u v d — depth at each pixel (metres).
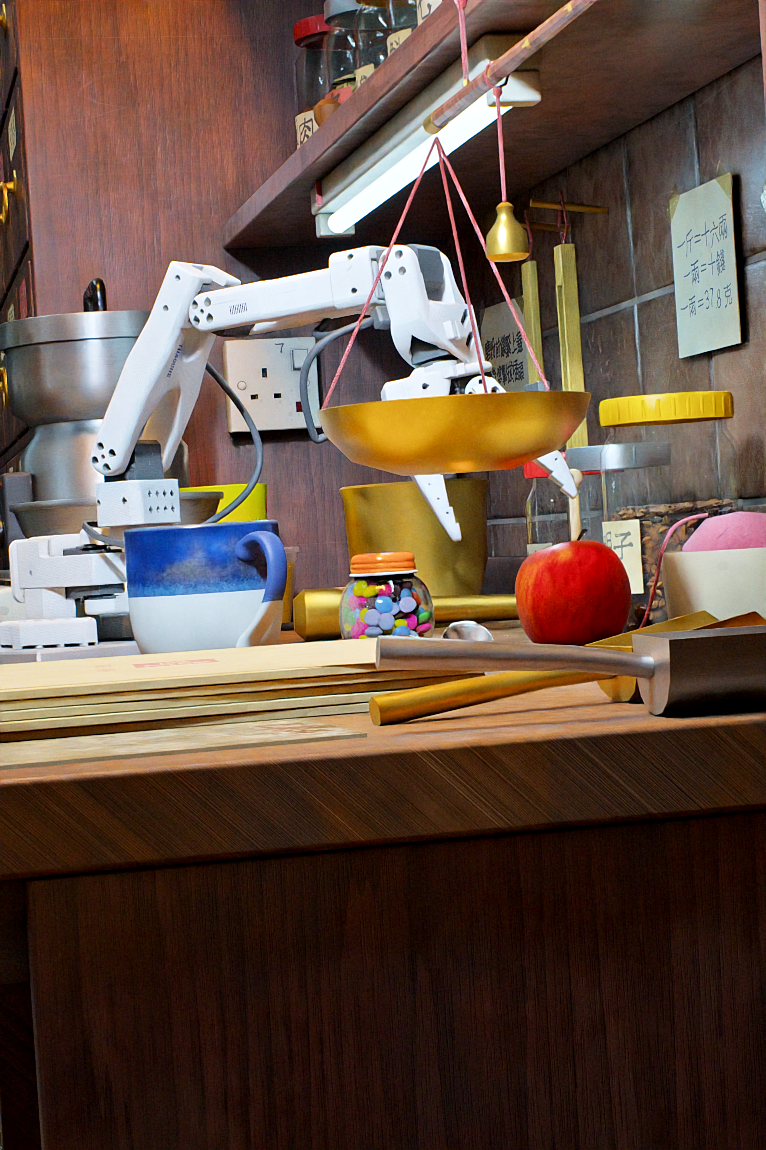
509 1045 0.858
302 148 1.816
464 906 0.855
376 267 1.410
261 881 0.839
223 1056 0.836
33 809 0.818
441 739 0.861
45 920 0.823
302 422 2.239
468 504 1.887
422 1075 0.851
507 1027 0.858
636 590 1.457
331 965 0.844
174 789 0.829
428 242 2.301
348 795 0.841
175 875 0.833
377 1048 0.848
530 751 0.855
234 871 0.837
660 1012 0.870
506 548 2.163
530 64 1.356
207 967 0.835
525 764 0.855
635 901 0.868
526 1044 0.859
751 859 0.877
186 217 2.252
